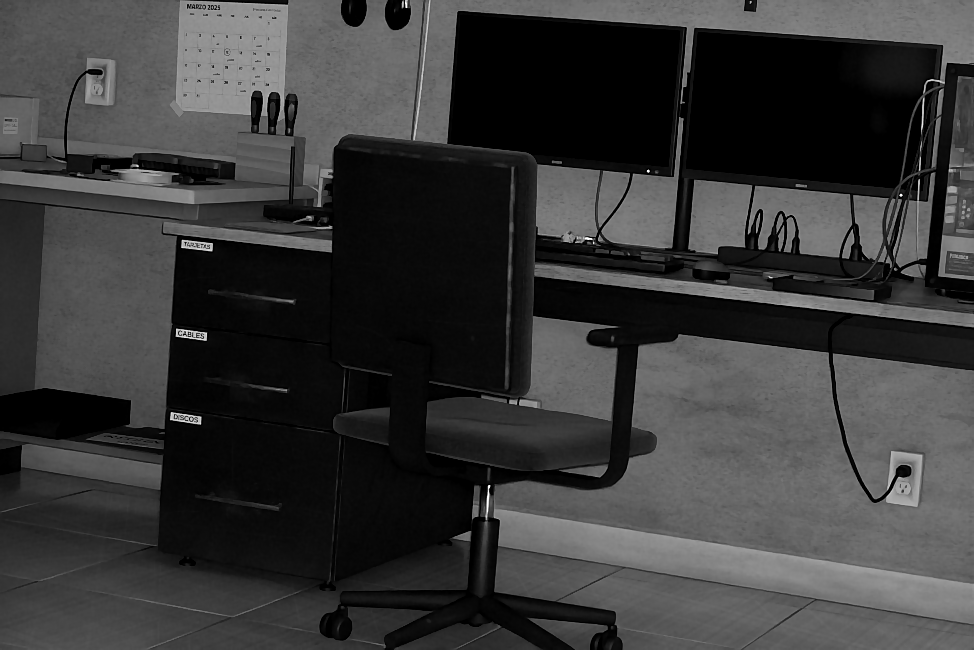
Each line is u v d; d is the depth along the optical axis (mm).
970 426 5074
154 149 5782
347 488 4891
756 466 5271
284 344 4874
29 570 4911
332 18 5607
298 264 4847
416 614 4792
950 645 4889
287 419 4883
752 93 5031
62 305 5964
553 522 5462
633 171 5150
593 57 5167
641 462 5378
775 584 5260
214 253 4924
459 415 4420
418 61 5244
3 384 5857
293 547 4900
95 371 5940
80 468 5964
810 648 4768
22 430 5632
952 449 5093
